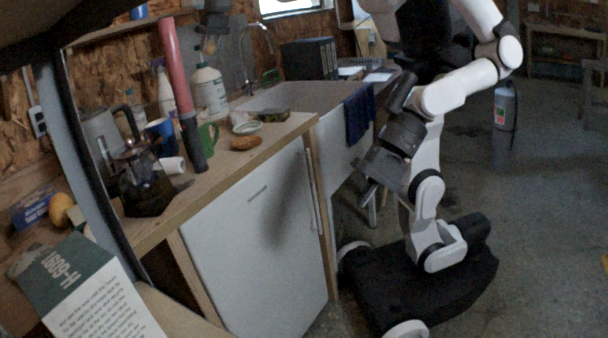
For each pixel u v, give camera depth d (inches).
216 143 39.07
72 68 39.23
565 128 108.28
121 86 47.55
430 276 51.95
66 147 14.04
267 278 40.36
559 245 57.85
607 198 65.99
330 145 50.12
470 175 90.38
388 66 91.08
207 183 30.01
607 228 56.82
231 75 69.32
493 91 159.61
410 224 45.81
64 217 24.82
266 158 35.55
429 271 49.20
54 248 11.13
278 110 42.90
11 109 31.46
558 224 63.66
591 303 42.05
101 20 8.89
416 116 26.08
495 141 87.45
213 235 31.72
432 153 42.05
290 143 41.80
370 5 35.00
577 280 48.02
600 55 158.49
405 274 53.55
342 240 72.46
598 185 72.01
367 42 106.58
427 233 47.71
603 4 140.98
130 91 39.19
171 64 27.33
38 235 24.70
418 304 47.18
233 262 34.61
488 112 132.93
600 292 43.14
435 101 25.11
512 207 73.57
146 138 37.98
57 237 24.17
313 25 94.85
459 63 37.34
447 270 52.31
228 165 32.91
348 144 55.97
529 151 96.94
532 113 126.21
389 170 26.64
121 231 16.43
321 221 50.46
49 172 37.46
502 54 25.58
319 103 70.09
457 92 25.38
